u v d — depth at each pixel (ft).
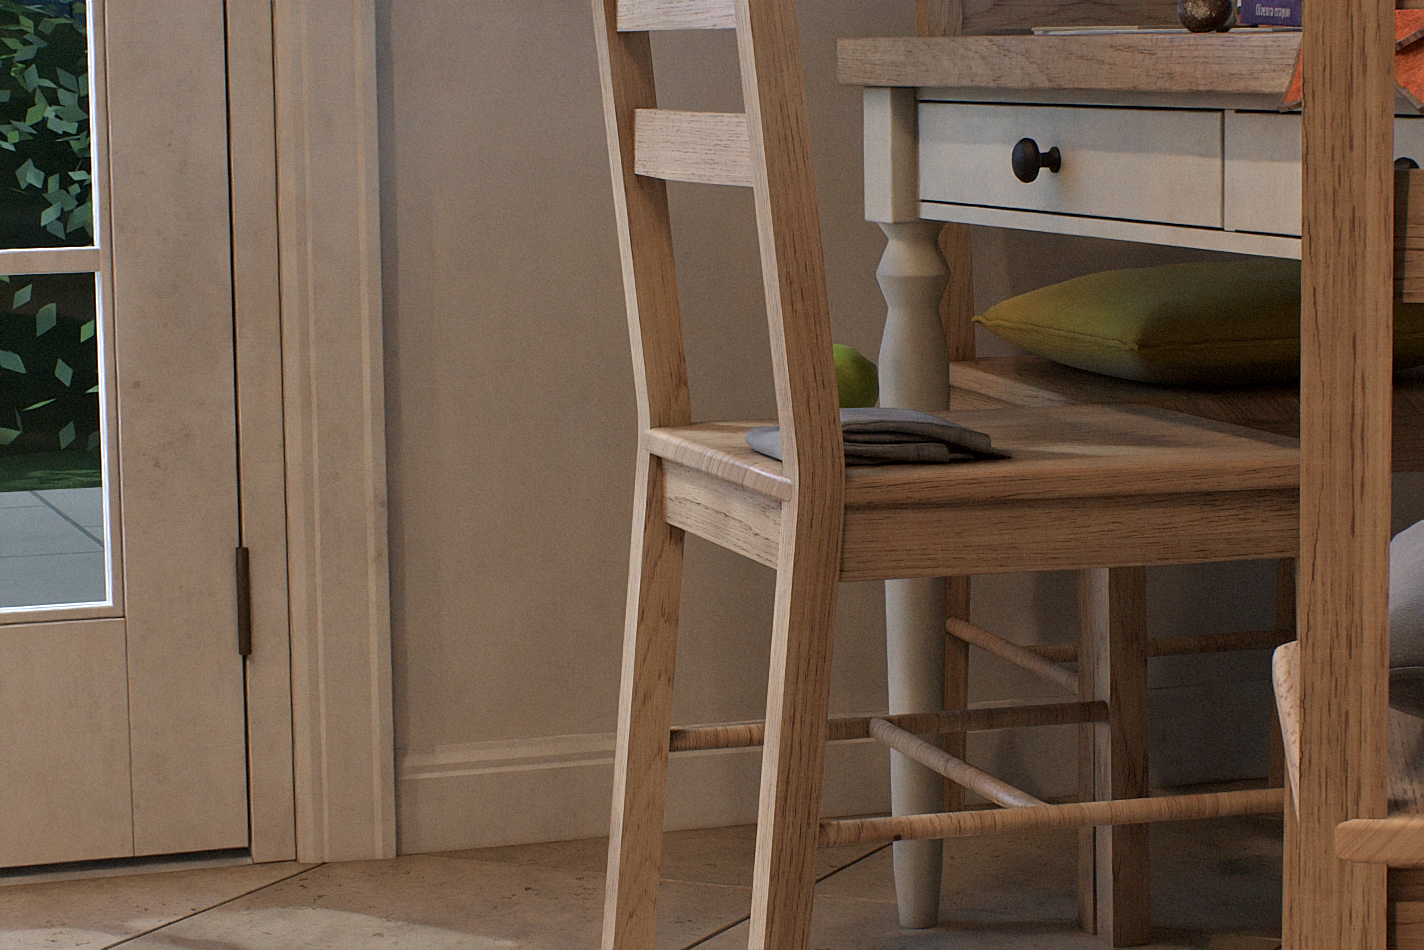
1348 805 4.621
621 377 11.361
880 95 9.931
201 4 10.816
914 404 10.002
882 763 11.744
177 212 10.859
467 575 11.265
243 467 10.999
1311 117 4.442
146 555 10.940
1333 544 4.553
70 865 11.011
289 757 11.143
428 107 11.065
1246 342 10.122
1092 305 10.424
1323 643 4.583
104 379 10.864
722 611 11.555
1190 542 8.562
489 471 11.252
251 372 10.976
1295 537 8.642
